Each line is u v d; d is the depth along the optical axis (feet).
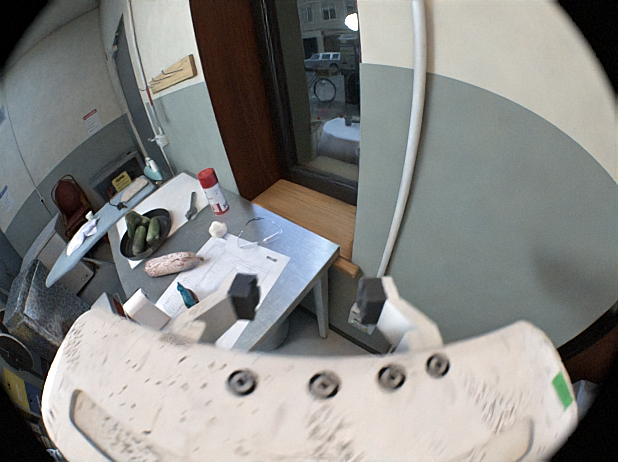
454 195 0.994
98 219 3.050
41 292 2.174
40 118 2.383
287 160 2.921
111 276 5.572
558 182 0.452
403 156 1.080
